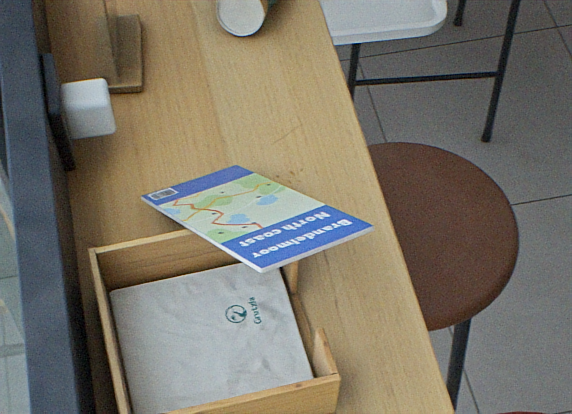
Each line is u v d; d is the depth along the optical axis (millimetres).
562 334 2051
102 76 965
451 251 1235
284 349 803
